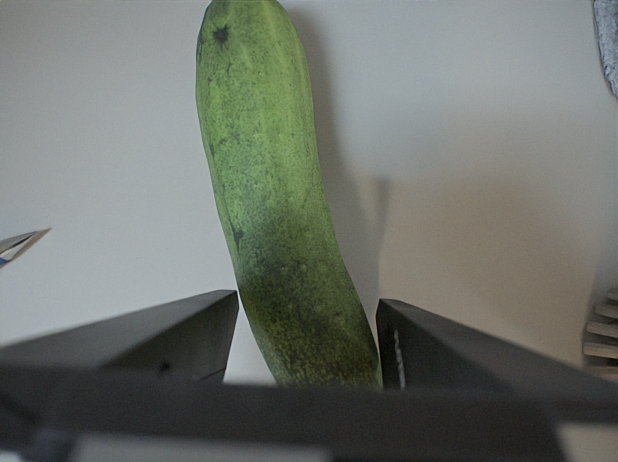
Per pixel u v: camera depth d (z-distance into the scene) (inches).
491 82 7.15
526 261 6.45
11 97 7.65
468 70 7.23
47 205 7.13
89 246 6.92
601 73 7.07
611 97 6.96
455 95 7.14
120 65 7.67
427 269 6.51
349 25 7.57
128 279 6.76
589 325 6.10
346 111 7.19
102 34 7.84
